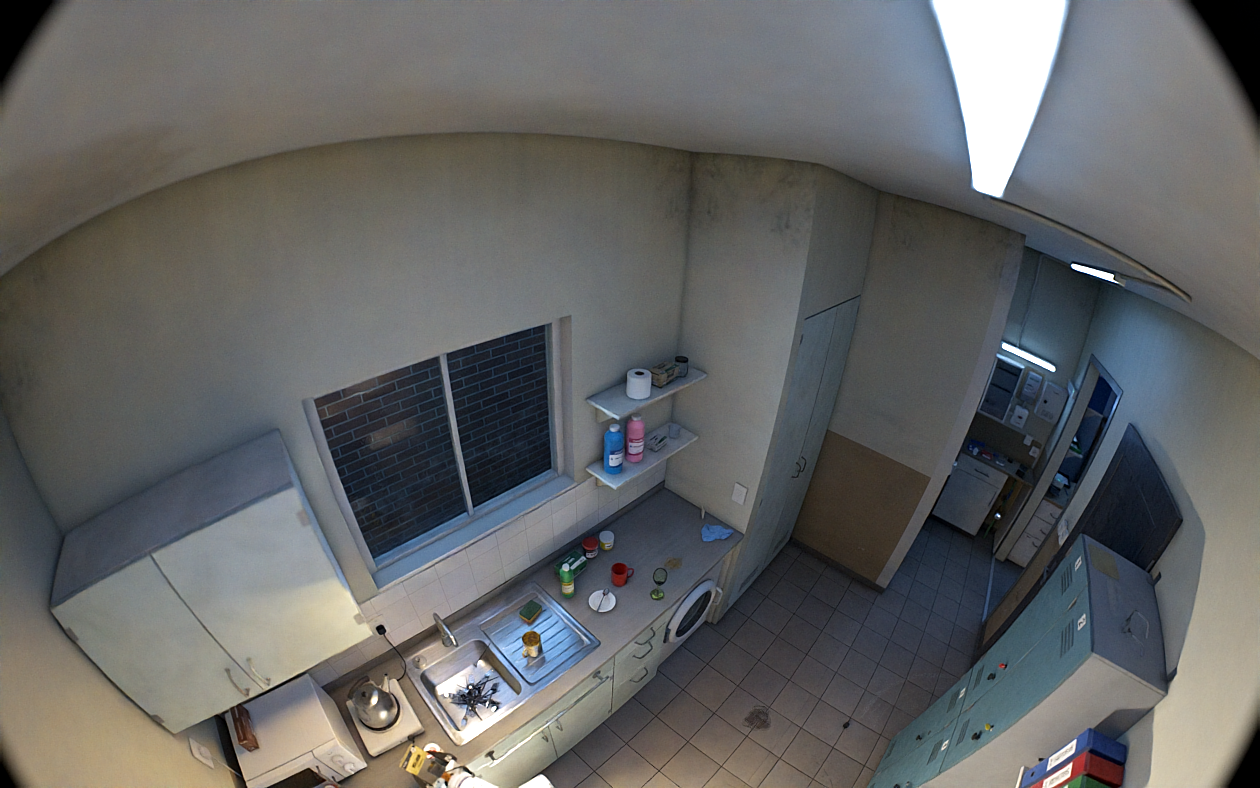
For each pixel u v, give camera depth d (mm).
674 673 2472
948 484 3414
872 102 411
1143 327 1198
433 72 403
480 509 1794
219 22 109
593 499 2194
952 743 1102
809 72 361
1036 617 1048
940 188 1091
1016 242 1587
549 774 1865
